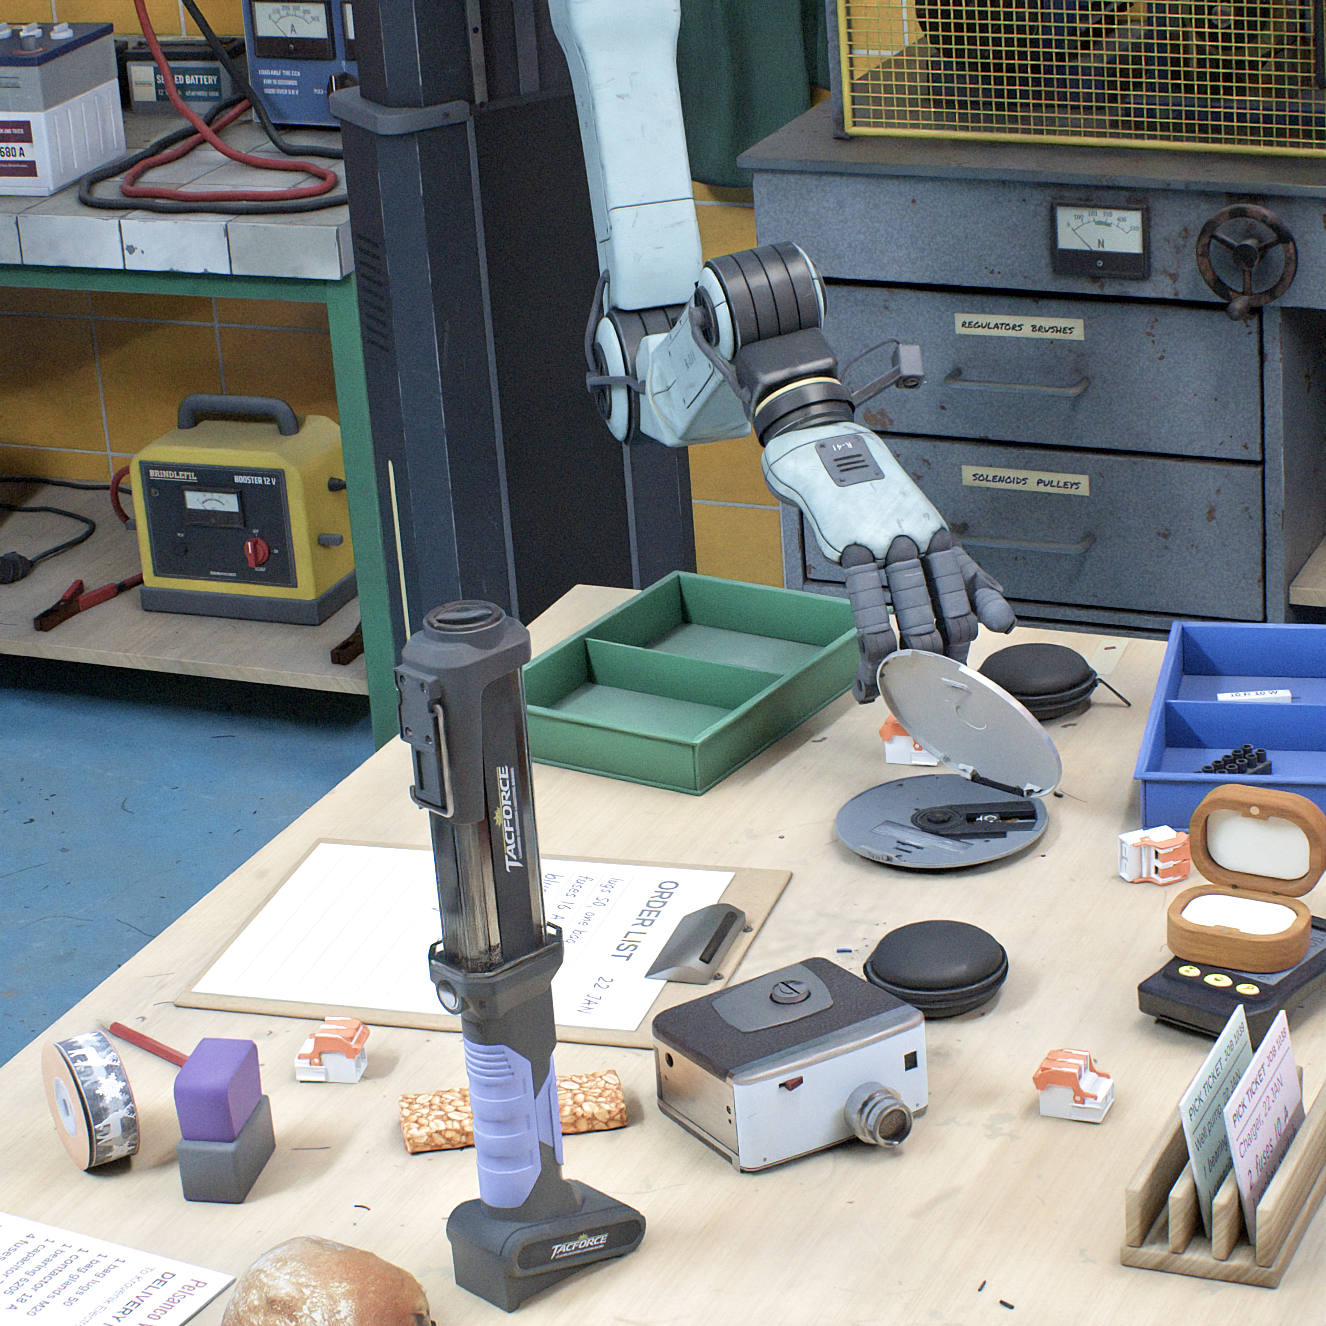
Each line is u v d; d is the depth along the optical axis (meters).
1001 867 2.127
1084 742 2.285
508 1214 1.710
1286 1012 1.893
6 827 4.352
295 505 4.372
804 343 2.279
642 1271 1.740
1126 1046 1.911
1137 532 3.670
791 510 3.833
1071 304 3.604
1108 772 2.240
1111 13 3.504
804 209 3.668
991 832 2.150
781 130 3.751
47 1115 1.930
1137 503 3.658
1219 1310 1.665
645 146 2.596
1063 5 3.525
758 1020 1.854
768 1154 1.815
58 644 4.440
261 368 4.860
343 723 4.575
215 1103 1.809
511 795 1.638
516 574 2.932
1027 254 3.581
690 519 3.020
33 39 4.192
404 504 2.907
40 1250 1.793
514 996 1.665
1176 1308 1.670
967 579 2.226
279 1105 1.923
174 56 4.554
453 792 1.616
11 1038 3.834
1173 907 1.947
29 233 4.169
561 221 2.851
